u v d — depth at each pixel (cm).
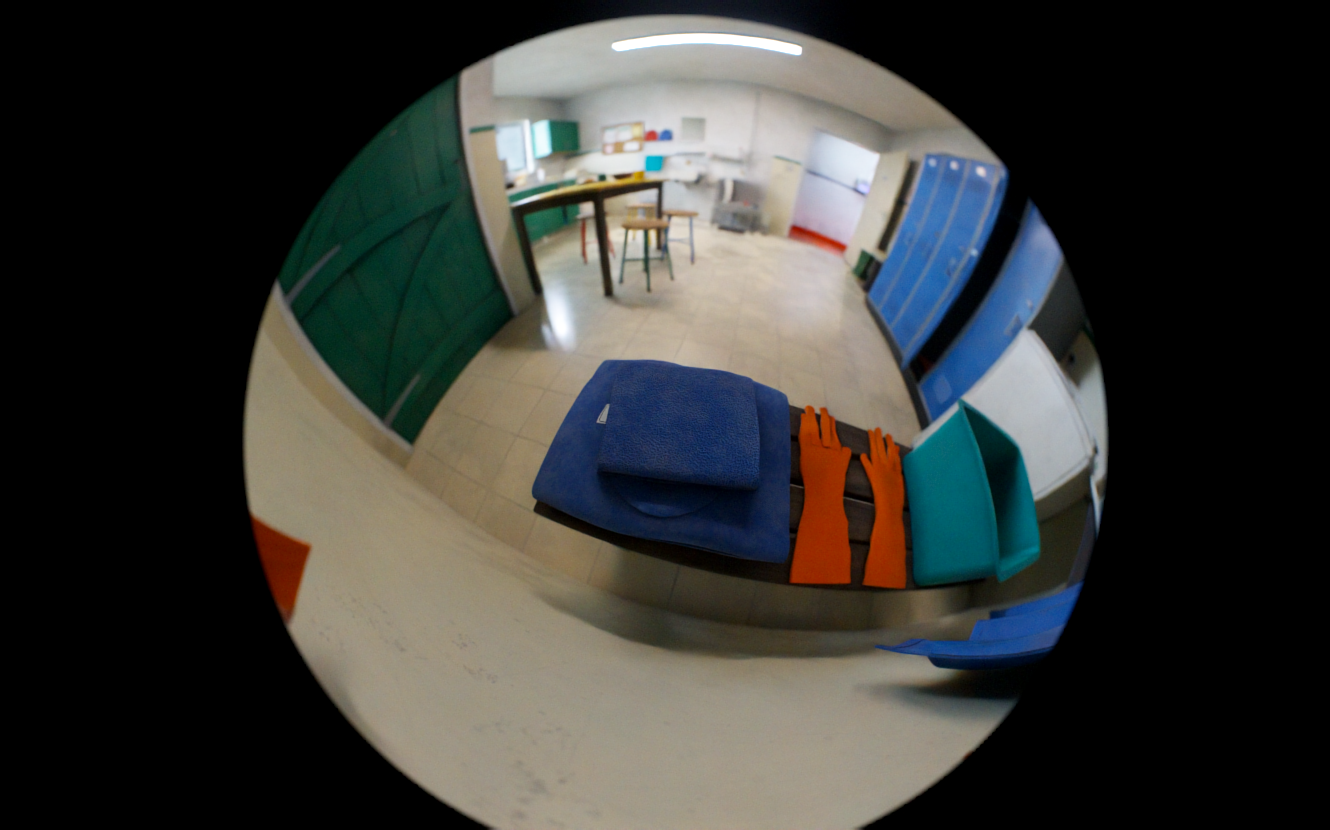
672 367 33.7
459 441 85.8
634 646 26.2
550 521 73.6
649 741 7.5
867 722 6.8
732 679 20.2
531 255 120.9
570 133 144.4
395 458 69.7
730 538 26.3
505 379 103.9
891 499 33.6
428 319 71.5
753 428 29.7
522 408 95.4
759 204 242.6
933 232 61.4
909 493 34.3
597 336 119.5
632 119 140.3
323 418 20.5
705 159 196.2
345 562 5.5
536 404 96.6
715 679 19.8
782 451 32.6
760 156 172.1
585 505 27.1
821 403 103.8
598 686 13.3
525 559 60.2
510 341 119.1
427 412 88.0
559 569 66.2
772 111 97.4
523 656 13.2
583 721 8.0
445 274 69.0
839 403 104.8
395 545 15.5
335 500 9.4
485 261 88.8
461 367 104.0
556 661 15.0
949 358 75.6
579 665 15.9
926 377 96.0
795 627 58.9
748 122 125.4
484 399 97.5
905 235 92.1
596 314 130.4
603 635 26.9
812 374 113.2
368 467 31.1
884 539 29.9
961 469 22.0
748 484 26.3
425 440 84.7
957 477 22.6
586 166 217.8
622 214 301.1
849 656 27.7
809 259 226.1
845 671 20.5
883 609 58.2
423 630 7.9
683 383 32.3
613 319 127.6
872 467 36.8
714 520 26.8
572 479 28.6
